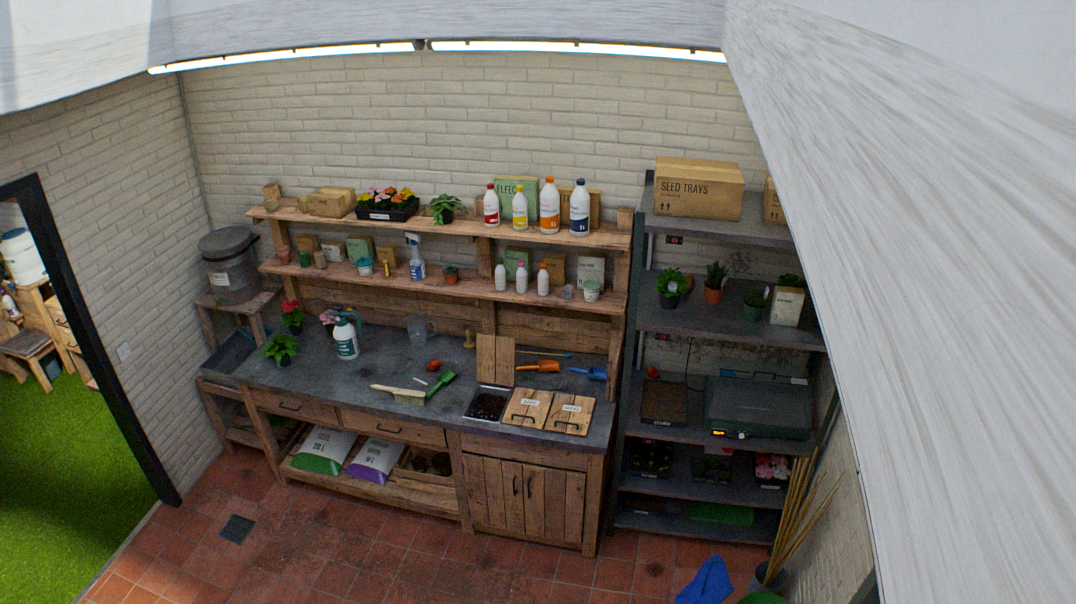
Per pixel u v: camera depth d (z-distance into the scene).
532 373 2.953
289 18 1.920
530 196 2.642
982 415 0.155
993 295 0.158
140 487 3.244
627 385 2.540
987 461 0.147
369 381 2.887
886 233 0.267
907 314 0.232
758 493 2.804
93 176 2.362
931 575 0.165
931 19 0.207
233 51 2.032
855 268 0.314
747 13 0.956
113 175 2.490
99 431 3.636
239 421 3.598
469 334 3.097
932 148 0.213
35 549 2.727
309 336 3.221
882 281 0.268
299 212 2.850
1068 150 0.120
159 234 2.885
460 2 1.781
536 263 2.927
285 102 2.770
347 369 2.968
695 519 3.043
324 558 2.934
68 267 2.273
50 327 3.940
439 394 2.810
